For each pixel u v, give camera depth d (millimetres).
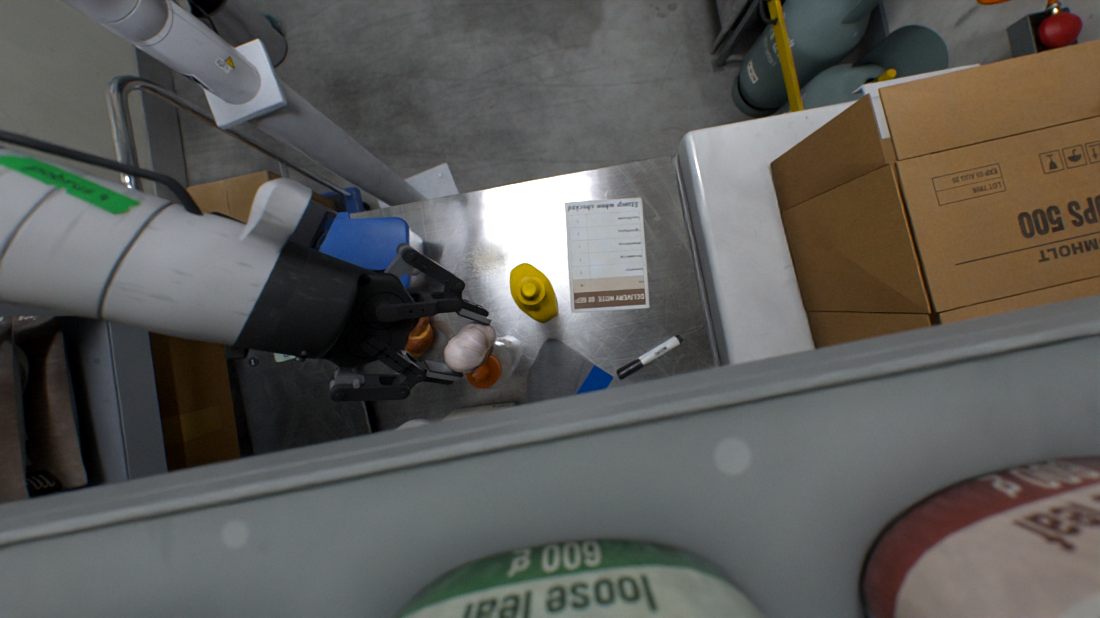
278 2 1466
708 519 115
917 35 885
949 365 117
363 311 232
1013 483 108
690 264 571
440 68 1456
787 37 1025
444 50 1459
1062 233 369
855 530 115
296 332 190
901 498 115
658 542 115
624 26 1465
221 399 597
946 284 366
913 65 935
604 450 116
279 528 115
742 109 1439
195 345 571
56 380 409
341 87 1452
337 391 238
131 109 1274
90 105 1155
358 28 1463
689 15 1467
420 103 1450
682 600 88
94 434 432
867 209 414
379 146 1442
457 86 1453
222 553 114
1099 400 117
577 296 567
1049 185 371
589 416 107
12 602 114
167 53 479
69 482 410
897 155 372
